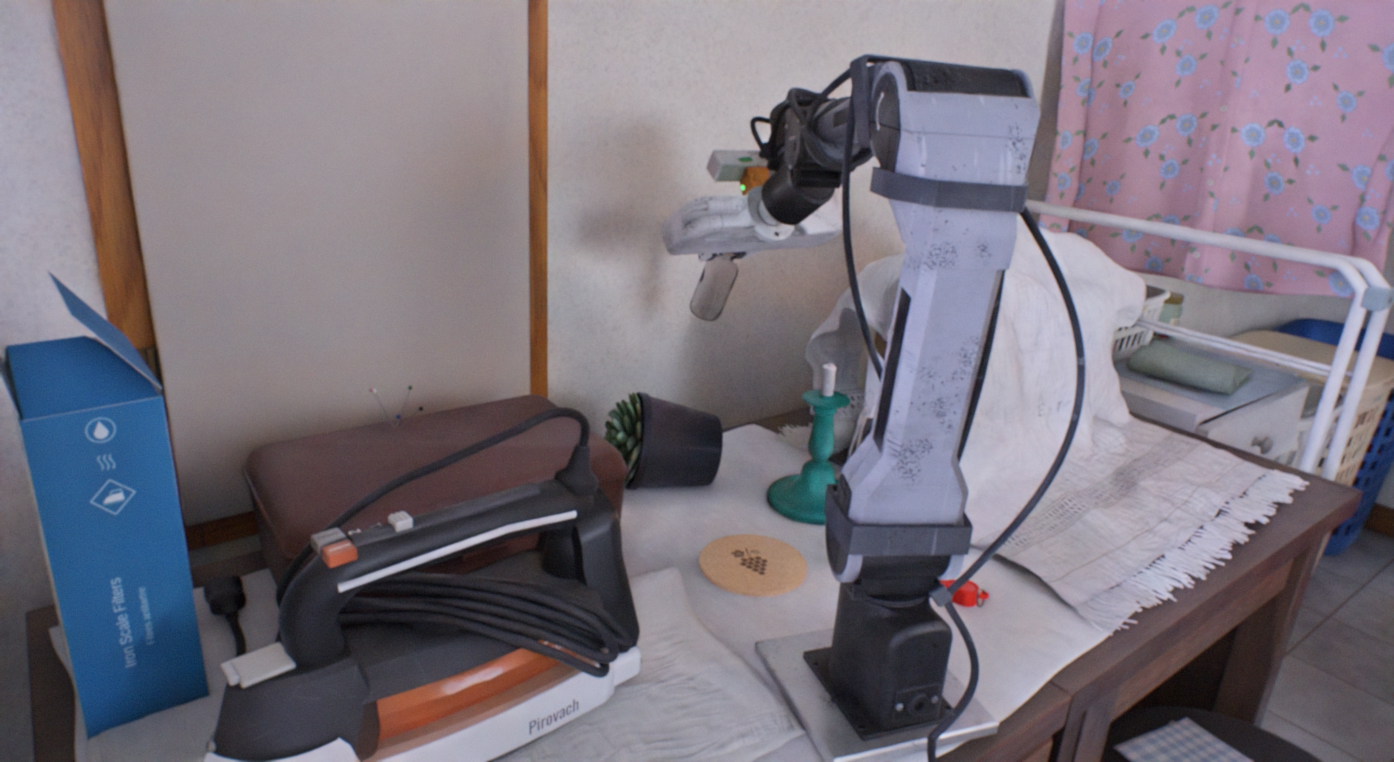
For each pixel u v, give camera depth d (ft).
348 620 1.841
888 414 1.826
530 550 2.185
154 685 1.944
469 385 3.158
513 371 3.251
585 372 3.592
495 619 1.845
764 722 2.028
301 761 1.645
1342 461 6.754
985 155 1.617
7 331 2.379
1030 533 2.913
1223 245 3.899
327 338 2.799
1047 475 1.969
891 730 1.974
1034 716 2.123
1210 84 4.387
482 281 3.067
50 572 1.794
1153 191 4.715
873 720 1.990
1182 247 4.632
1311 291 4.284
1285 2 4.105
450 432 2.656
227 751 1.634
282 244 2.631
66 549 1.753
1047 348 3.365
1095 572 2.728
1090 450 3.568
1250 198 4.406
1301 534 3.069
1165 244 4.731
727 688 2.140
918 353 1.723
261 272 2.619
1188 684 4.014
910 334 1.719
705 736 1.978
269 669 1.646
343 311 2.804
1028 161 1.643
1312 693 6.053
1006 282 3.245
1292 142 4.208
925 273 1.656
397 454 2.496
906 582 1.988
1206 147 4.449
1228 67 4.303
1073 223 5.064
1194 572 2.788
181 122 2.379
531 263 3.225
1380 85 3.941
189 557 2.854
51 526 1.725
